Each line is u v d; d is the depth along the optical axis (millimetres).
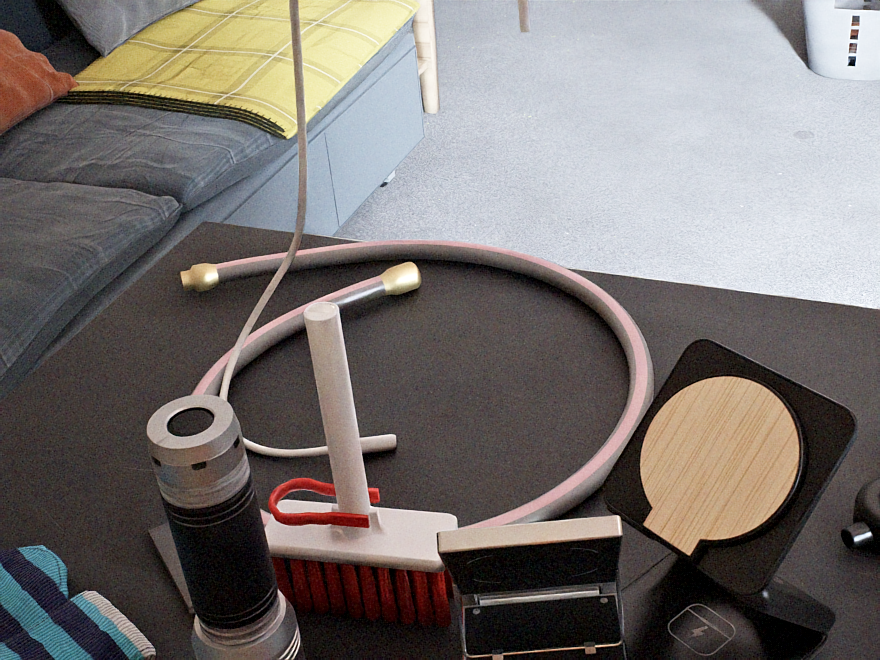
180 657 487
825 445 401
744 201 2547
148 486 581
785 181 2608
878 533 495
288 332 675
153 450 383
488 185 2715
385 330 681
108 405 642
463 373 638
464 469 572
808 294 2221
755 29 3407
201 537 397
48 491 584
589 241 2459
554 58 3350
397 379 639
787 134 2807
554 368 635
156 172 1939
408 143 2686
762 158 2712
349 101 2391
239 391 642
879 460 552
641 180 2671
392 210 2652
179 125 2097
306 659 480
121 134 2071
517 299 697
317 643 487
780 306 667
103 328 709
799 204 2516
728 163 2706
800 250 2357
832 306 662
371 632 490
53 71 2151
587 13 3645
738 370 431
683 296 684
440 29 3636
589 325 667
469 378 634
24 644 486
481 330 672
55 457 607
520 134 2936
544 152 2837
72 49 2465
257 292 729
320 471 579
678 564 494
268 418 619
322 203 2335
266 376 652
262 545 415
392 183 2766
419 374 641
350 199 2449
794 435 404
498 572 435
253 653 427
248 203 2074
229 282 742
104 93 2161
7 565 533
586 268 2369
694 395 432
